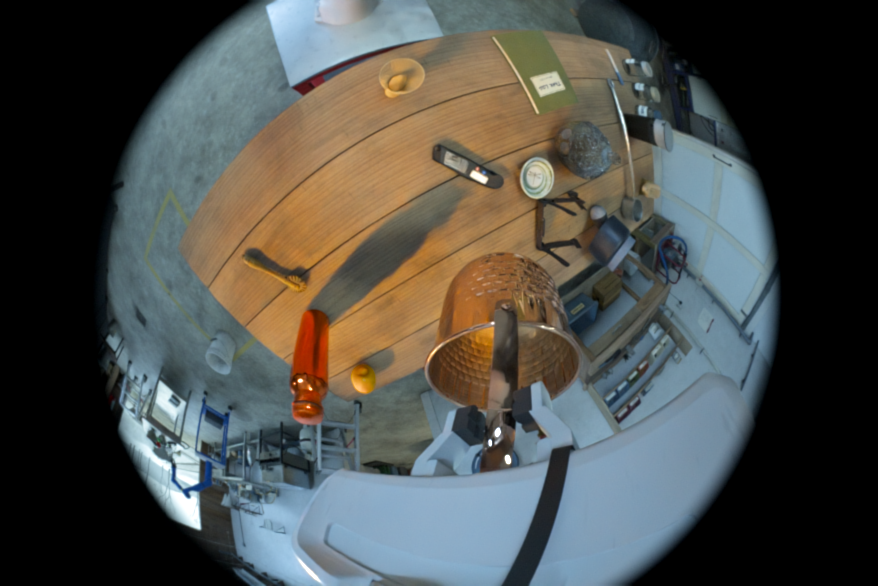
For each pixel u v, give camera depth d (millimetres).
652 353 1339
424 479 74
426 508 59
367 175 370
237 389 1673
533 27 587
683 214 1334
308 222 384
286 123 257
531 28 596
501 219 498
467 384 250
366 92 273
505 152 406
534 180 449
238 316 432
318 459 1551
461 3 460
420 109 319
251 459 1989
